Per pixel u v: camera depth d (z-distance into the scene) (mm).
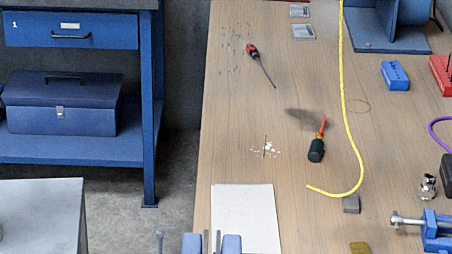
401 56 2141
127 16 2632
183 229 2900
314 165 1675
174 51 3321
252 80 2007
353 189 1543
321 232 1480
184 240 1258
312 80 2012
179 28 3268
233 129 1797
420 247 1446
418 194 1580
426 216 1451
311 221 1508
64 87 3047
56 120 3034
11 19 2654
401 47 2157
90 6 2581
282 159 1693
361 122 1833
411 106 1902
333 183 1618
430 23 2338
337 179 1631
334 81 2009
